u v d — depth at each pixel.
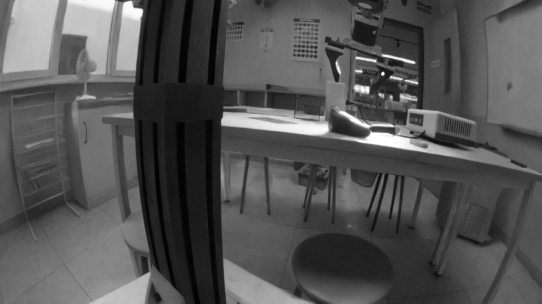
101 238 1.015
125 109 1.627
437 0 2.252
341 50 0.422
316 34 2.914
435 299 0.752
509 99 1.020
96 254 0.869
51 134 1.046
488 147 1.061
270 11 3.011
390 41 5.817
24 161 0.744
